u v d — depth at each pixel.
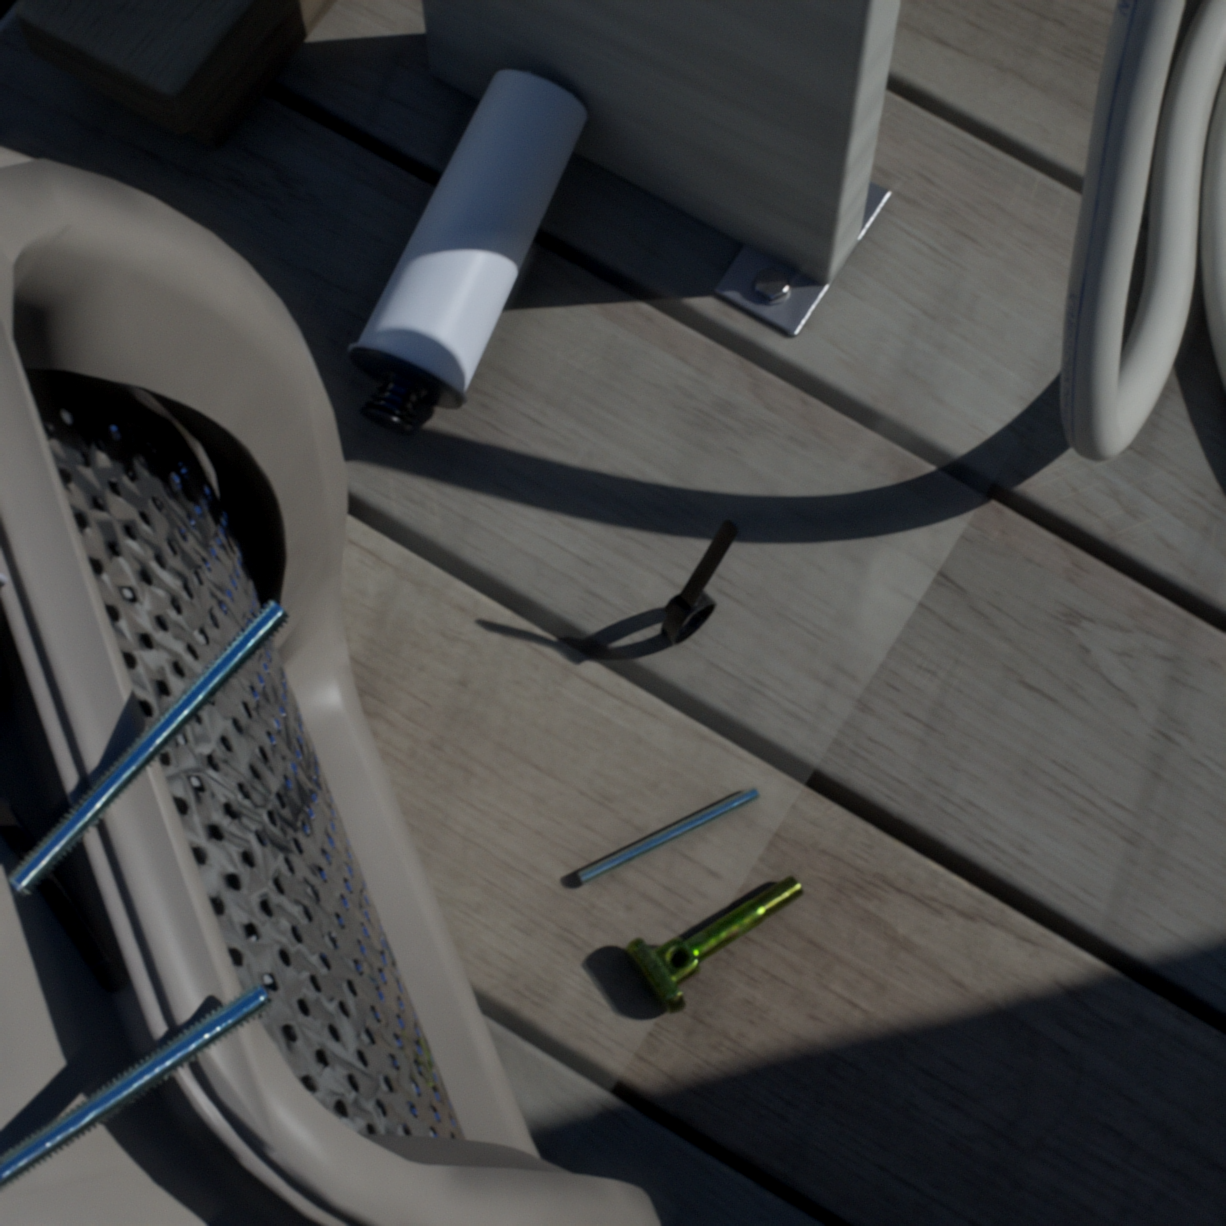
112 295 0.627
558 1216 0.569
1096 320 0.893
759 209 1.047
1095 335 0.899
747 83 0.963
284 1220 0.533
